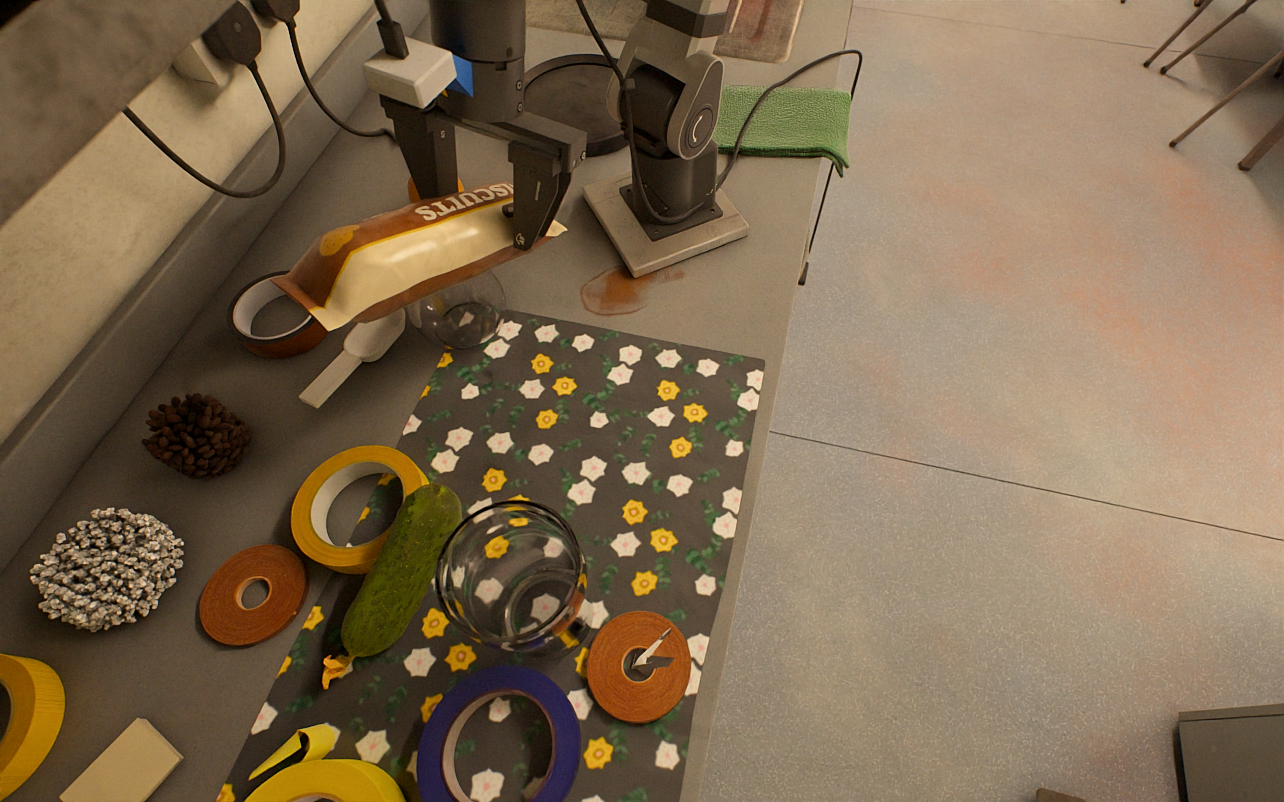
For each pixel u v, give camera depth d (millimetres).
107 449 581
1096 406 1659
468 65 388
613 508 557
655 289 678
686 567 533
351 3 796
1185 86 2315
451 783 441
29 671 467
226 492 562
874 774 1249
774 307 668
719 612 516
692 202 689
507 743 468
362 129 798
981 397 1669
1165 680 1337
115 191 567
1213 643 1374
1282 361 1733
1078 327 1782
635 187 672
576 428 595
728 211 712
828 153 778
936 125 2196
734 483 570
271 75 702
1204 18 2528
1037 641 1373
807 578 1434
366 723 474
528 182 447
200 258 643
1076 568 1451
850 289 1841
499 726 474
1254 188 2060
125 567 493
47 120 187
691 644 503
